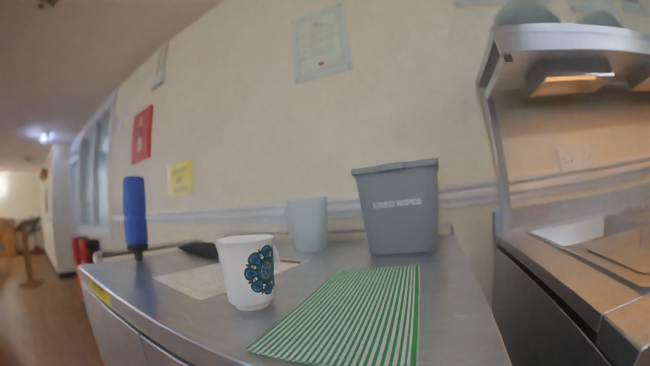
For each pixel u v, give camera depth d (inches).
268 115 42.95
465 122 29.76
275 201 41.46
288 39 42.22
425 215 20.19
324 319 10.05
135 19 47.62
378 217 21.88
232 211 44.57
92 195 89.97
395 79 33.98
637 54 8.38
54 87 58.39
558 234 19.99
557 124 23.83
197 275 18.56
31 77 45.13
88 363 37.04
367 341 7.79
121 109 74.33
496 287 24.37
